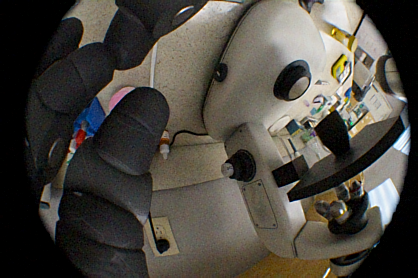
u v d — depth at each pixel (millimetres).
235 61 109
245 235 251
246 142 187
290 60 97
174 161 302
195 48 120
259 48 85
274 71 110
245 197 187
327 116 82
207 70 157
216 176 323
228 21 93
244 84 124
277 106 180
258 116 191
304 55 90
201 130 301
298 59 96
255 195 166
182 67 140
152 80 133
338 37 70
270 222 131
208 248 201
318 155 560
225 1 66
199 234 222
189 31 96
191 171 304
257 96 144
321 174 70
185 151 333
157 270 110
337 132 72
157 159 285
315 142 592
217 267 164
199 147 359
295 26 57
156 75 135
